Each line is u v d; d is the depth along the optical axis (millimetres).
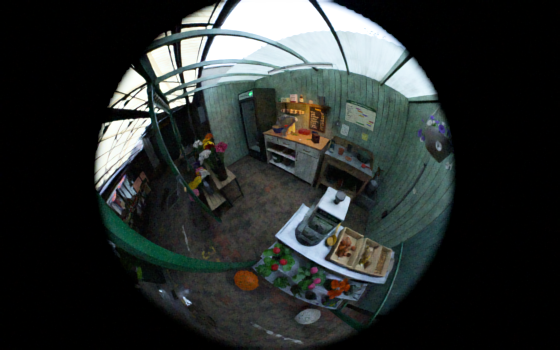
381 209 837
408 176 326
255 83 1927
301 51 450
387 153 867
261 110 1840
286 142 1823
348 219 1326
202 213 1579
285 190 2001
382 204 866
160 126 2194
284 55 611
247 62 654
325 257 407
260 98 1645
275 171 2454
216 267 273
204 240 1145
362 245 339
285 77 1397
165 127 2596
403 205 320
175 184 2282
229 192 2021
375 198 1173
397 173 624
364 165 1081
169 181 2437
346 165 1221
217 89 1373
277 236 558
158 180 2579
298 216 677
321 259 403
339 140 1571
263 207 1733
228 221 1506
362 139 1202
